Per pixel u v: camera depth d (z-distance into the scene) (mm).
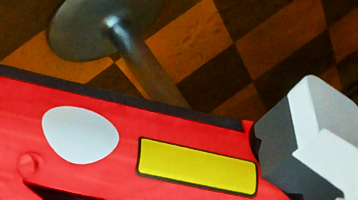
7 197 142
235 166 154
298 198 158
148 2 1952
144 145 149
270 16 2409
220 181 151
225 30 2329
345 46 2879
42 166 142
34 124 143
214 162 153
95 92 156
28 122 143
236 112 2804
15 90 147
